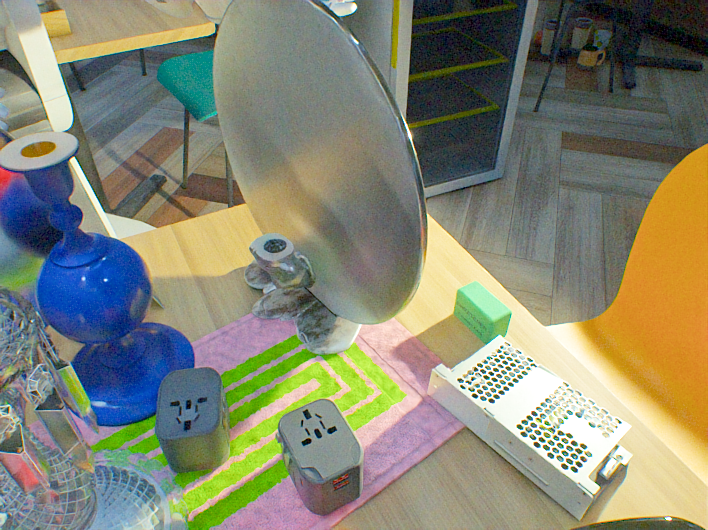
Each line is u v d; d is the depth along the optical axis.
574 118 2.551
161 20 1.321
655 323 0.905
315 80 0.442
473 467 0.481
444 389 0.504
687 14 3.047
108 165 2.267
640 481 0.471
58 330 0.453
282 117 0.509
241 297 0.635
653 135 2.433
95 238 0.453
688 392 0.858
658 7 3.176
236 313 0.617
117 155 2.324
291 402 0.526
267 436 0.499
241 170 0.634
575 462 0.446
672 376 0.879
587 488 0.424
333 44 0.405
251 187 0.632
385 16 1.664
